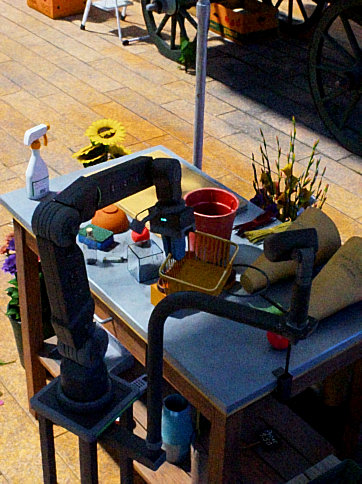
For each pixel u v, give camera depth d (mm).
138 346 2260
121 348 2983
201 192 2454
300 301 1425
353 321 2205
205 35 3072
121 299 2262
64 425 1825
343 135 5211
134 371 2927
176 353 2076
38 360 3025
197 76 3154
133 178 1777
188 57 6323
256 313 1488
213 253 2402
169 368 2191
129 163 1778
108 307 2346
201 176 2840
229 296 2287
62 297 1670
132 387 1921
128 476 2026
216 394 1953
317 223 2344
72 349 1785
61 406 1857
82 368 1808
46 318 3294
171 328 2160
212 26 7133
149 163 1824
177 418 2469
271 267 2284
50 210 1581
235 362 2053
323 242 2333
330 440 2934
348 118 5170
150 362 1643
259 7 7127
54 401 1870
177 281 1805
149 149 3049
